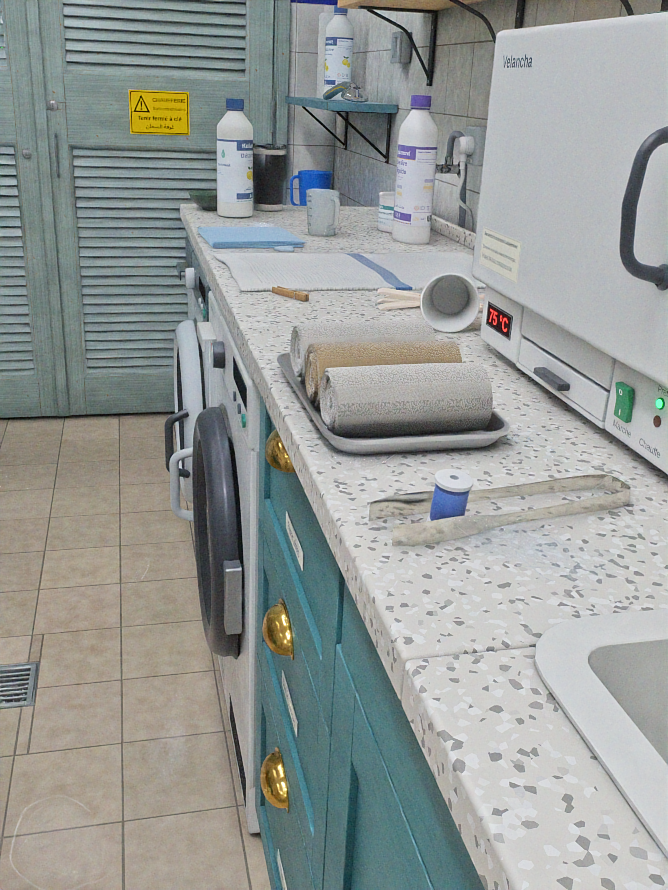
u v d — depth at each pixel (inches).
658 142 25.39
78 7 111.11
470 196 76.57
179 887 55.73
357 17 109.30
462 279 48.02
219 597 55.33
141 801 62.23
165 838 59.28
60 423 128.39
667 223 27.05
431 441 30.93
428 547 24.89
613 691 21.01
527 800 16.15
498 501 27.88
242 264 60.88
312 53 118.62
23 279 122.06
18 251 120.46
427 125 69.63
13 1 108.72
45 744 67.09
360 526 25.91
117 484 110.11
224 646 58.19
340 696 30.70
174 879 56.27
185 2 113.53
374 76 103.30
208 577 67.78
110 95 115.12
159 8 112.80
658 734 21.82
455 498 24.86
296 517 39.31
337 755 31.64
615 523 26.79
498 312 41.48
